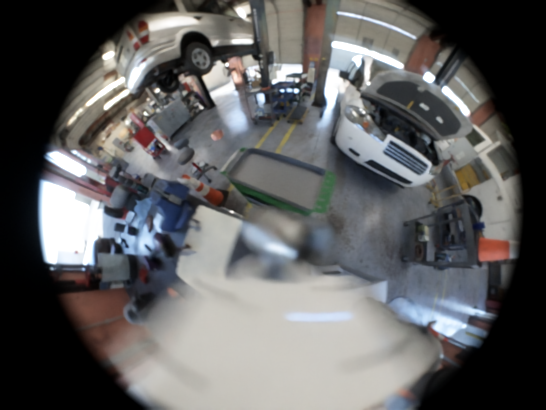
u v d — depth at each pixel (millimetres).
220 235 382
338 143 1335
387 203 1343
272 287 55
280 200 687
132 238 390
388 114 784
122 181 334
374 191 1428
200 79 2017
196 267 338
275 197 666
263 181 724
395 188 1428
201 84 2217
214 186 1605
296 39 1646
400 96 485
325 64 1309
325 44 847
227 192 1524
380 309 287
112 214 284
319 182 700
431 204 1245
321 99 2274
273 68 1621
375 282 443
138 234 399
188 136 2426
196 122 2786
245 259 352
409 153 714
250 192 821
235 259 353
